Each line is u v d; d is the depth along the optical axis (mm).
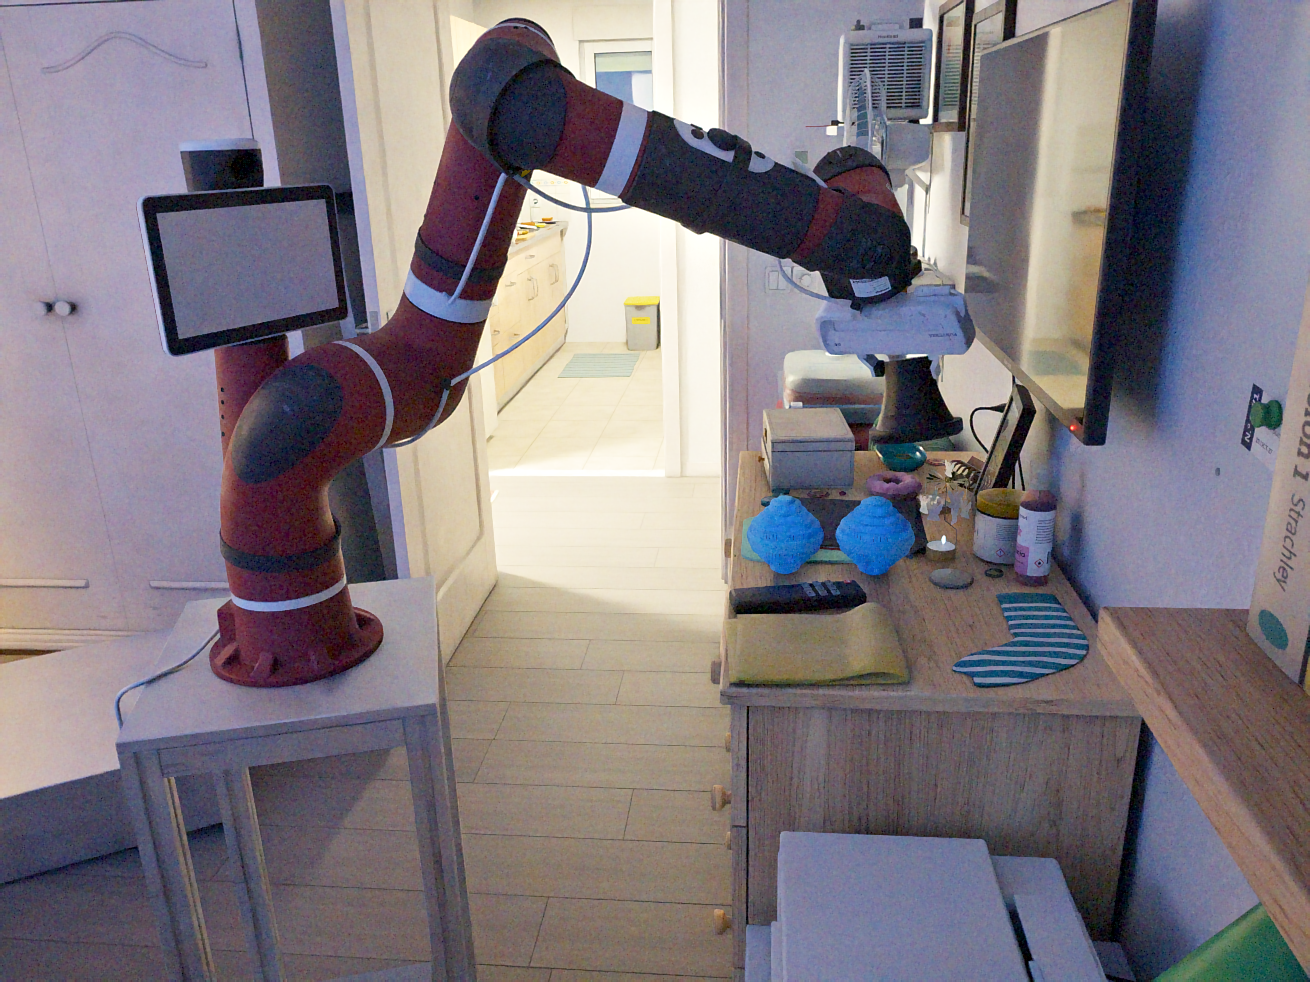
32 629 3241
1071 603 1308
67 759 2300
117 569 3141
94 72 2661
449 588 3133
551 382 6689
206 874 2255
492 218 1184
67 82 2676
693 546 3969
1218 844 965
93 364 2928
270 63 2648
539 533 4143
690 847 2297
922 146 2352
